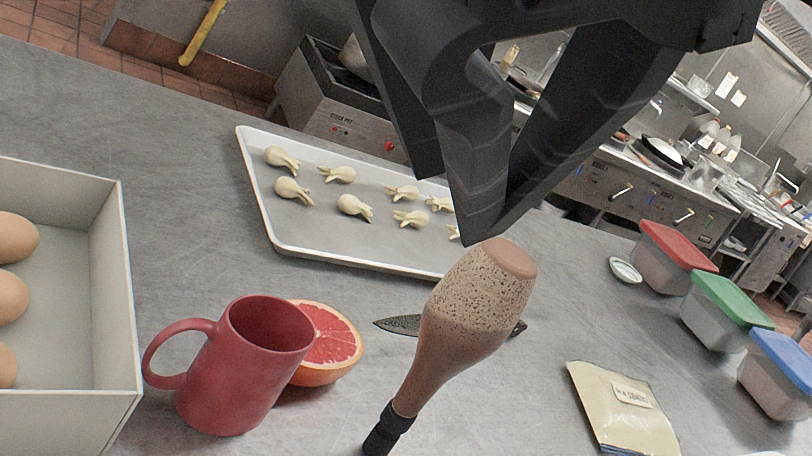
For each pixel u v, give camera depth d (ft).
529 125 0.459
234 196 3.017
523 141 0.464
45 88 2.863
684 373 4.377
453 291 2.032
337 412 2.274
